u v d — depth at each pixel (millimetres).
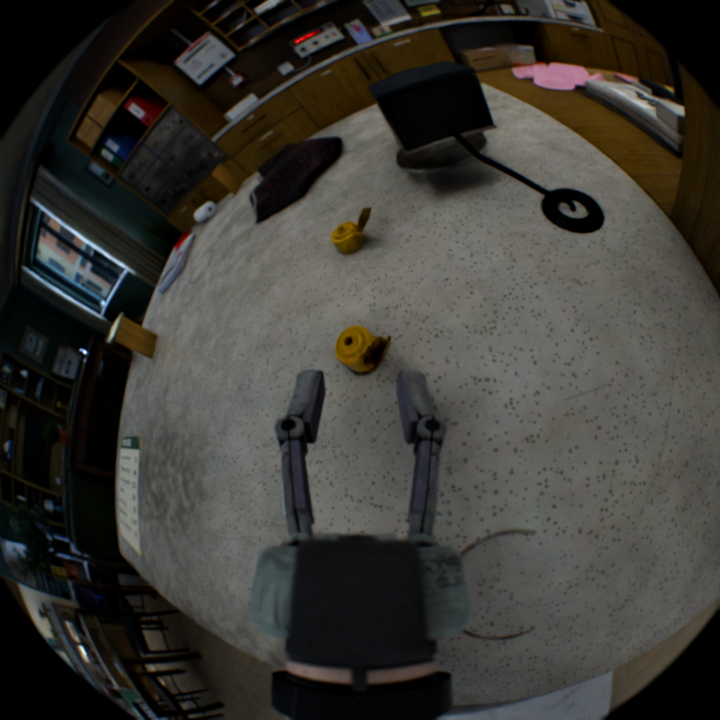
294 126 1212
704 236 71
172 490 255
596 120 169
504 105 248
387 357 188
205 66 805
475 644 89
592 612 66
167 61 635
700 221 69
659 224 114
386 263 221
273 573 52
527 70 258
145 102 752
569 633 66
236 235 407
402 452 160
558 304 145
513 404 140
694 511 53
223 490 215
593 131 167
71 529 845
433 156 243
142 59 434
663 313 104
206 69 830
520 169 195
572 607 75
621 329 120
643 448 92
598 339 126
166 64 646
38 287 1654
